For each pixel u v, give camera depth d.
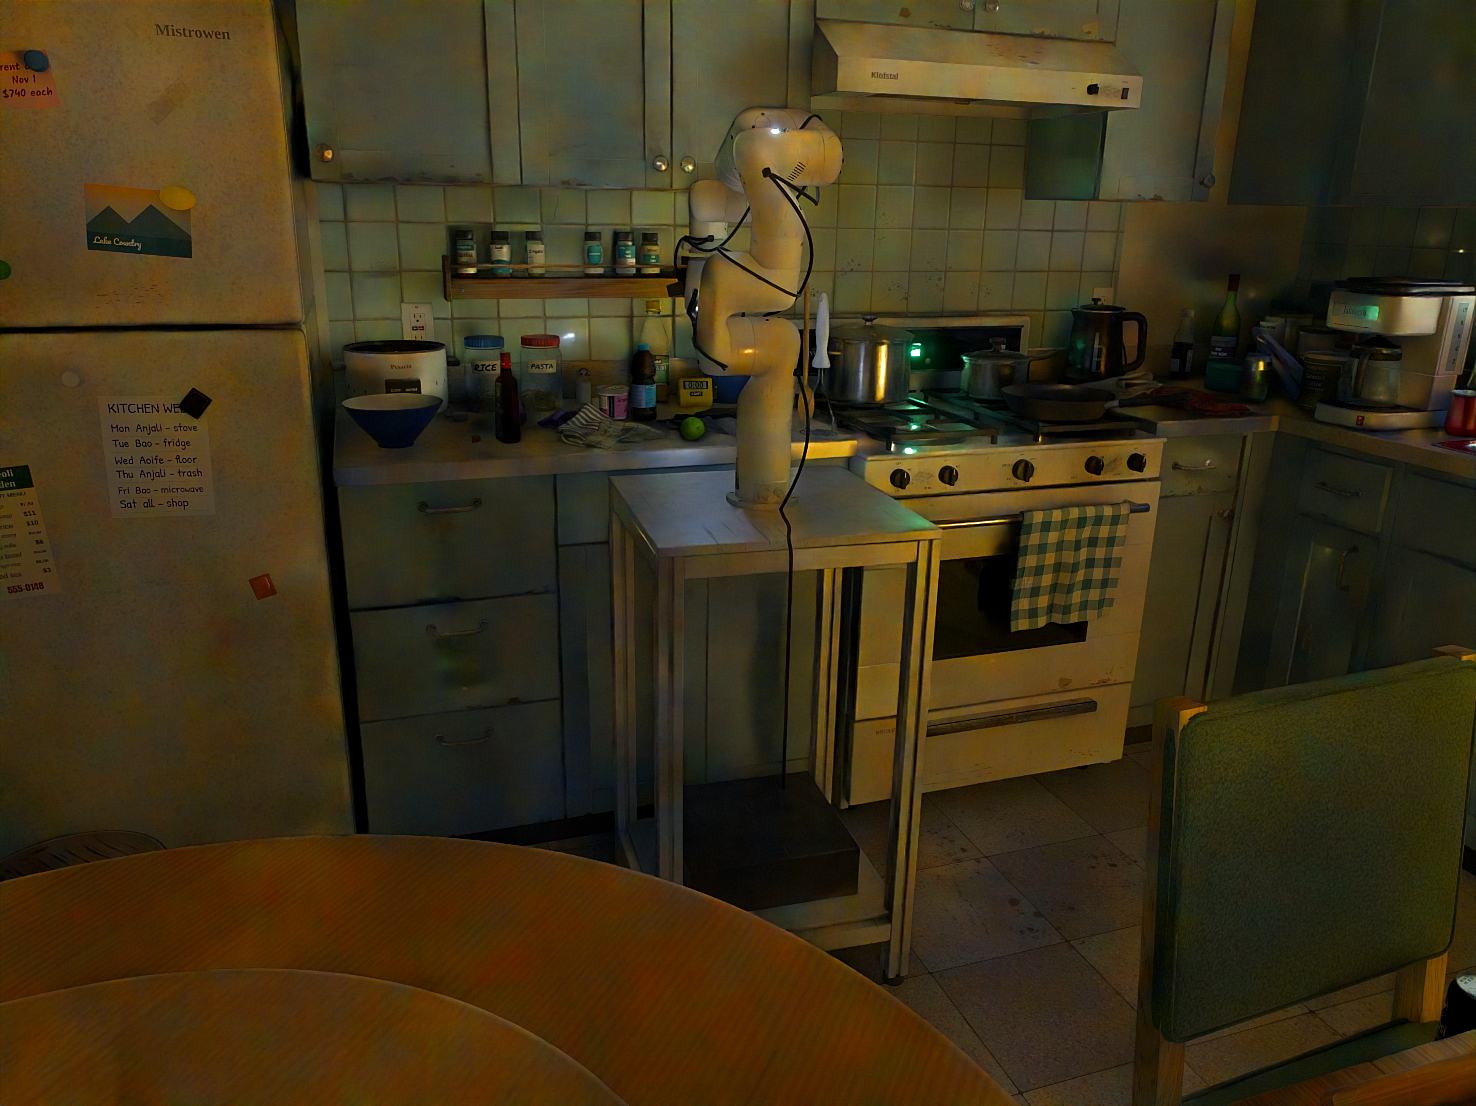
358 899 0.988
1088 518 2.390
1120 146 2.631
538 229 2.549
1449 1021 1.144
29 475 1.680
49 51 1.536
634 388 2.384
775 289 1.719
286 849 1.061
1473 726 1.194
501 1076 0.736
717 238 2.104
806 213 2.750
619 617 2.093
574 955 0.920
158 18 1.567
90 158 1.588
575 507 2.147
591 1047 0.820
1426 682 1.146
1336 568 2.554
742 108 2.317
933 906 2.240
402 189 2.429
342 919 0.960
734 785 2.198
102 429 1.695
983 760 2.583
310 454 1.808
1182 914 1.070
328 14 2.019
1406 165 2.600
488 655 2.176
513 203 2.514
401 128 2.114
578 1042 0.824
